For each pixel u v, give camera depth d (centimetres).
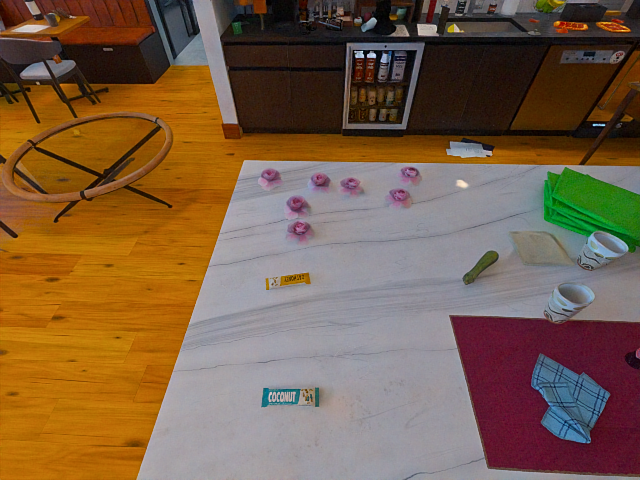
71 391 154.4
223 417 70.0
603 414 69.2
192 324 85.0
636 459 63.8
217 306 88.5
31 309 185.0
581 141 294.9
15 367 162.6
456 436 67.0
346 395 72.6
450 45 241.1
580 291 80.0
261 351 79.8
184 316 180.5
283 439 67.0
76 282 197.2
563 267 95.7
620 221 97.1
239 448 66.1
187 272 201.1
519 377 74.6
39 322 179.3
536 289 90.7
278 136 308.4
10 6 382.1
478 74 255.8
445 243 102.7
